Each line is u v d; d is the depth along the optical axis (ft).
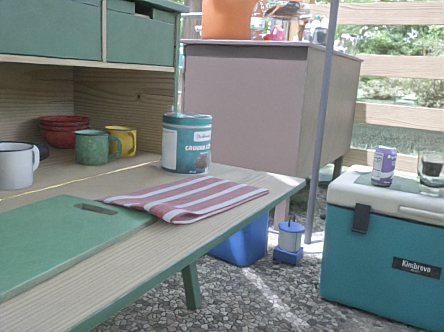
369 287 4.255
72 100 4.484
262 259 5.532
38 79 4.076
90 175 3.115
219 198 2.658
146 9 3.635
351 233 4.241
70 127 3.872
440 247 3.853
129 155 3.817
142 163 3.619
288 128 6.055
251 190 2.888
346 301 4.406
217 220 2.327
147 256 1.824
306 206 7.718
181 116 3.282
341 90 7.862
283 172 6.205
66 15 2.688
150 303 4.325
